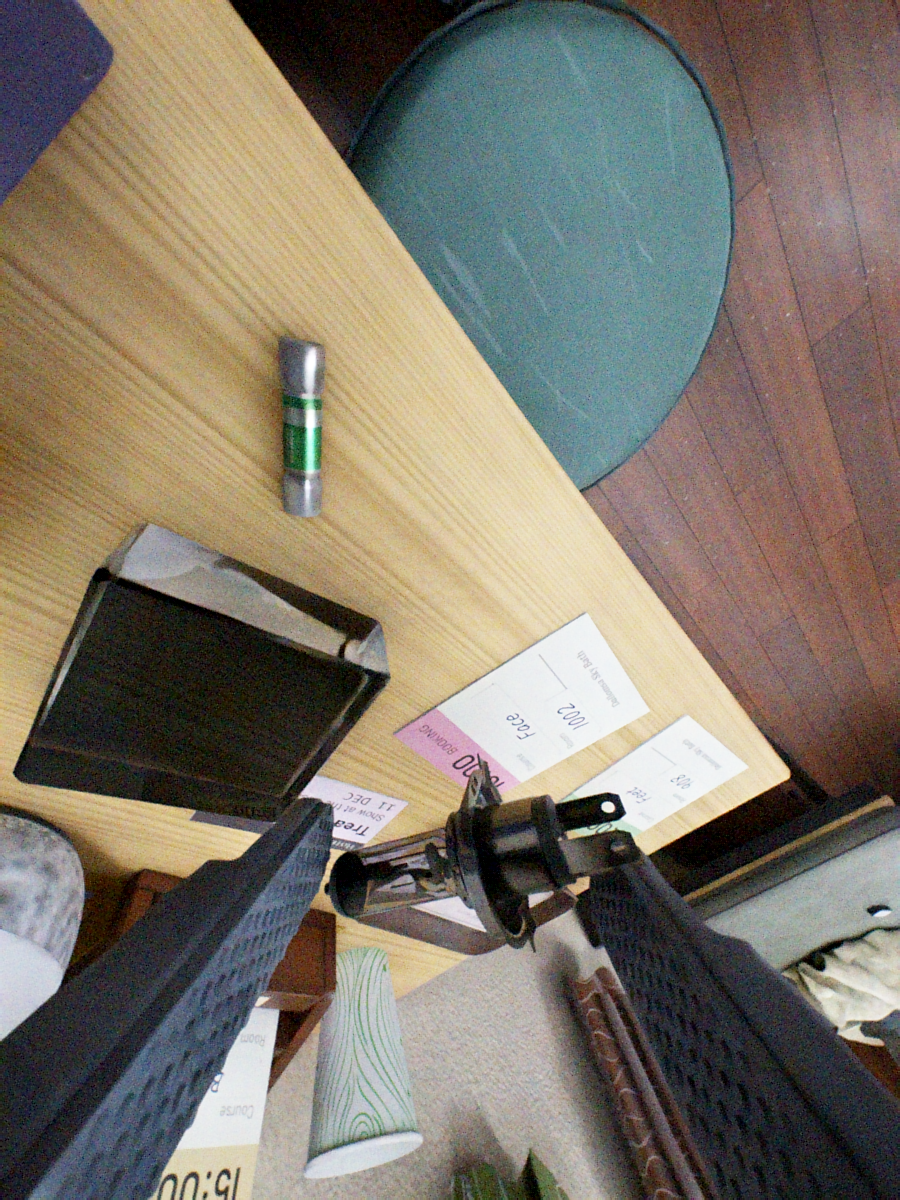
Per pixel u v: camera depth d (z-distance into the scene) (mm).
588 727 275
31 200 115
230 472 158
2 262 120
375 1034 344
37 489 151
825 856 900
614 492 1077
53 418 141
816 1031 68
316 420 143
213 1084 261
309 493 154
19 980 187
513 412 165
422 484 172
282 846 105
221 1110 258
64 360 133
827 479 1170
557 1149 621
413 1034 570
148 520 162
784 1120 56
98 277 125
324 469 163
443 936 387
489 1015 682
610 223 340
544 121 306
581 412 413
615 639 239
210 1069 73
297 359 131
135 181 116
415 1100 521
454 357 150
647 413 431
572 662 241
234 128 114
